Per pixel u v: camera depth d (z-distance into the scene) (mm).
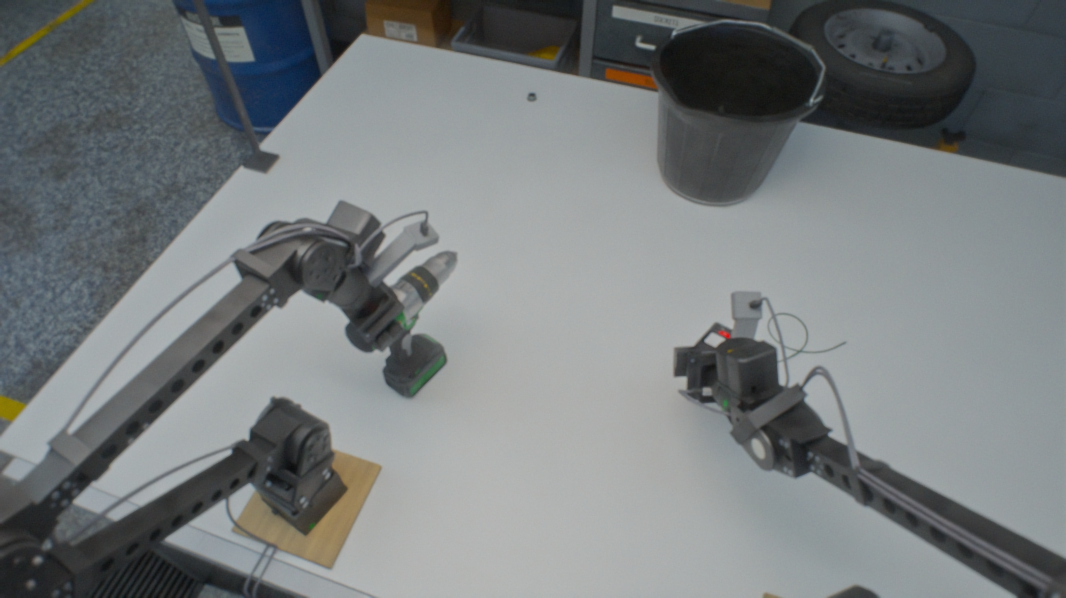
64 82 3028
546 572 949
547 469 1046
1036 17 2094
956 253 1337
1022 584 505
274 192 1429
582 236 1356
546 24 2491
